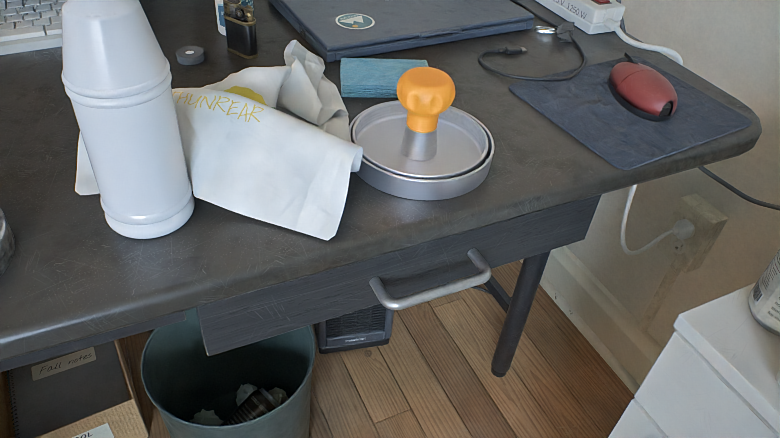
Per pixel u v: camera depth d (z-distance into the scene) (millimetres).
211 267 428
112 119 372
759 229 930
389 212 489
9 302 390
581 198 555
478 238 541
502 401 1208
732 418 551
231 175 465
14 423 1068
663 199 1095
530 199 523
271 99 532
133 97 369
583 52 748
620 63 677
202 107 469
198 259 433
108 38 346
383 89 627
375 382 1221
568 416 1192
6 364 453
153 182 413
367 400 1188
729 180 959
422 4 786
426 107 490
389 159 534
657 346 1187
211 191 456
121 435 1048
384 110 577
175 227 446
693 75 734
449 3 796
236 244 448
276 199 467
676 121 635
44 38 661
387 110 579
